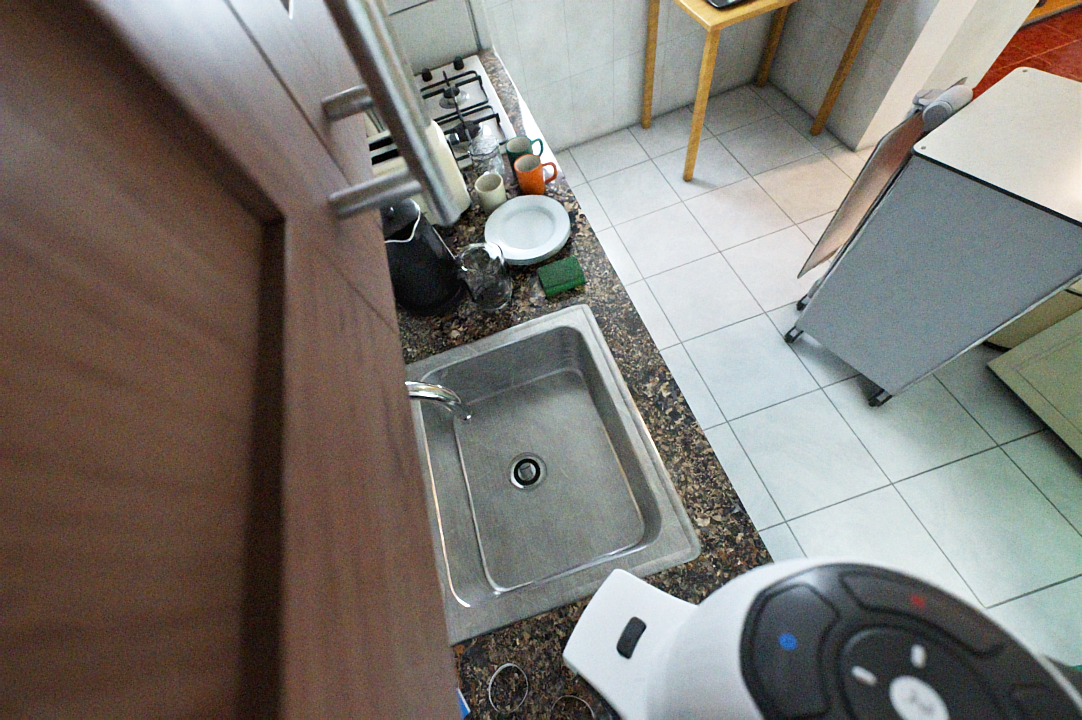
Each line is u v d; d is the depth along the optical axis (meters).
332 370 0.110
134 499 0.058
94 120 0.074
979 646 0.101
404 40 1.403
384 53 0.117
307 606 0.072
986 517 1.340
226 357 0.085
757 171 2.202
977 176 0.912
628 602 0.245
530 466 0.915
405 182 0.151
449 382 0.926
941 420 1.494
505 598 0.653
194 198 0.092
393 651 0.092
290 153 0.133
